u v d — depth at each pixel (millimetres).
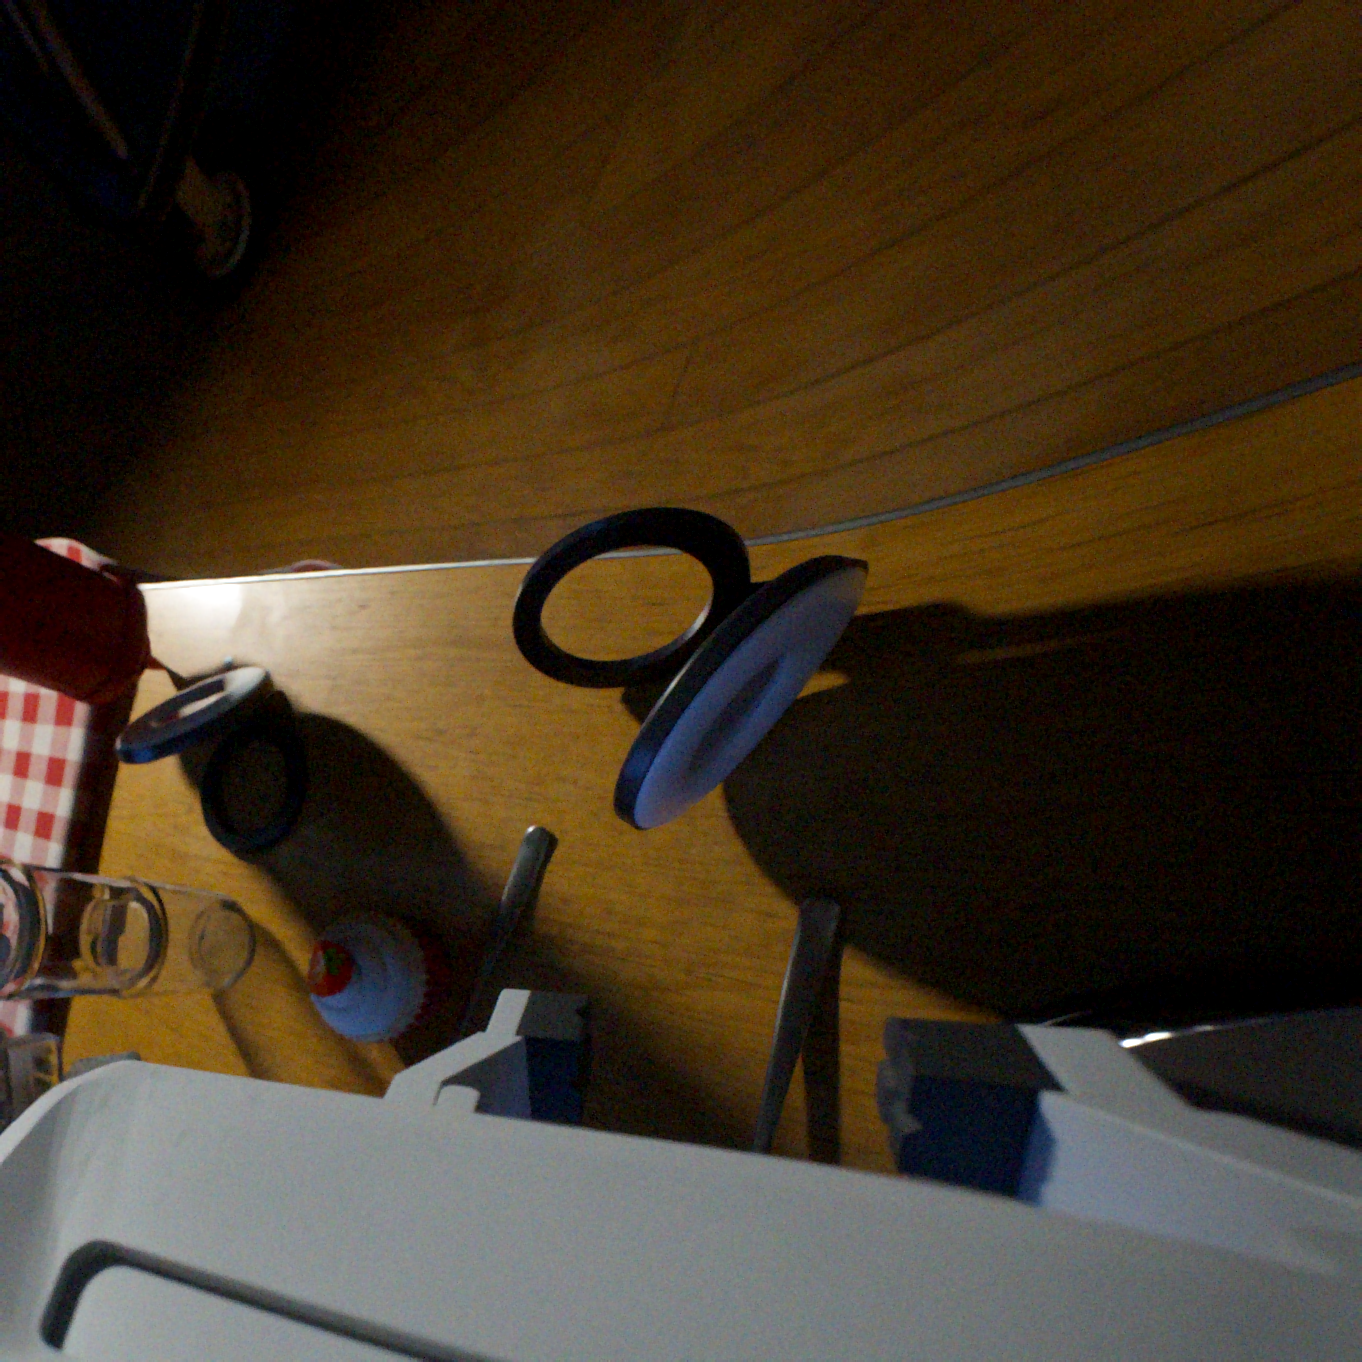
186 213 1366
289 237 1438
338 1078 462
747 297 971
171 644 574
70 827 620
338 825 468
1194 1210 102
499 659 405
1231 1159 98
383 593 454
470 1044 139
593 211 1091
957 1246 82
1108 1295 78
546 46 1164
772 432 936
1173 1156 101
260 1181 110
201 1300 99
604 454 1050
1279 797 267
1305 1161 98
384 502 1279
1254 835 267
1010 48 904
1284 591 271
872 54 956
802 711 319
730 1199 90
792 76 990
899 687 302
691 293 1006
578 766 377
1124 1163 104
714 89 1032
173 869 564
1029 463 830
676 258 1022
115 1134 127
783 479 925
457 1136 109
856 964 305
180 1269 102
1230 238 813
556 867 382
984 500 298
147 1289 103
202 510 1565
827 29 982
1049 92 883
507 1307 86
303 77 1438
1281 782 267
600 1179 97
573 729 379
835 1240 84
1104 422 816
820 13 989
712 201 1010
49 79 1333
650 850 355
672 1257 86
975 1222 84
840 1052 307
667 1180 94
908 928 297
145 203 1285
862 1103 303
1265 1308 78
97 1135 127
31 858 665
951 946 290
